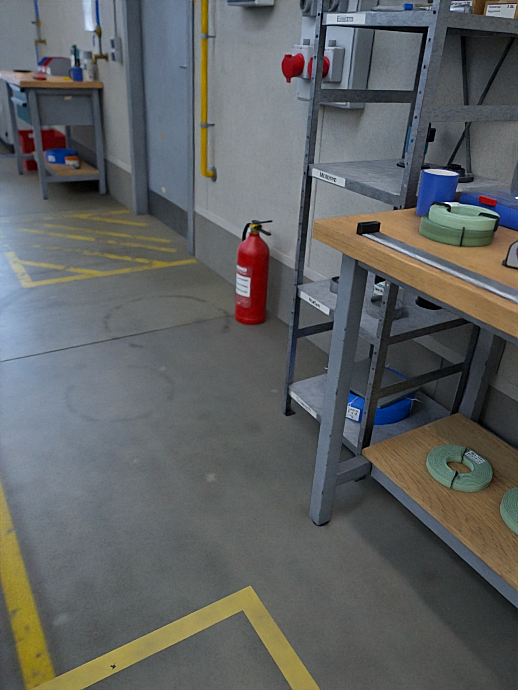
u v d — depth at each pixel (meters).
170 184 3.779
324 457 1.445
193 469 1.745
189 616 1.298
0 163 5.563
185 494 1.647
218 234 3.129
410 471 1.499
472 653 1.256
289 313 2.660
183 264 3.337
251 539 1.511
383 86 1.862
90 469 1.719
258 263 2.522
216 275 3.209
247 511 1.601
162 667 1.190
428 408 1.903
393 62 1.804
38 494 1.615
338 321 1.274
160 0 3.337
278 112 2.402
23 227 3.796
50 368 2.223
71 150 4.918
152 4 3.442
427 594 1.387
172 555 1.450
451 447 1.570
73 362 2.273
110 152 4.466
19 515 1.541
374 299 1.669
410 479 1.471
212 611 1.313
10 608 1.292
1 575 1.368
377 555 1.486
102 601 1.321
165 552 1.457
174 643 1.238
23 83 4.000
